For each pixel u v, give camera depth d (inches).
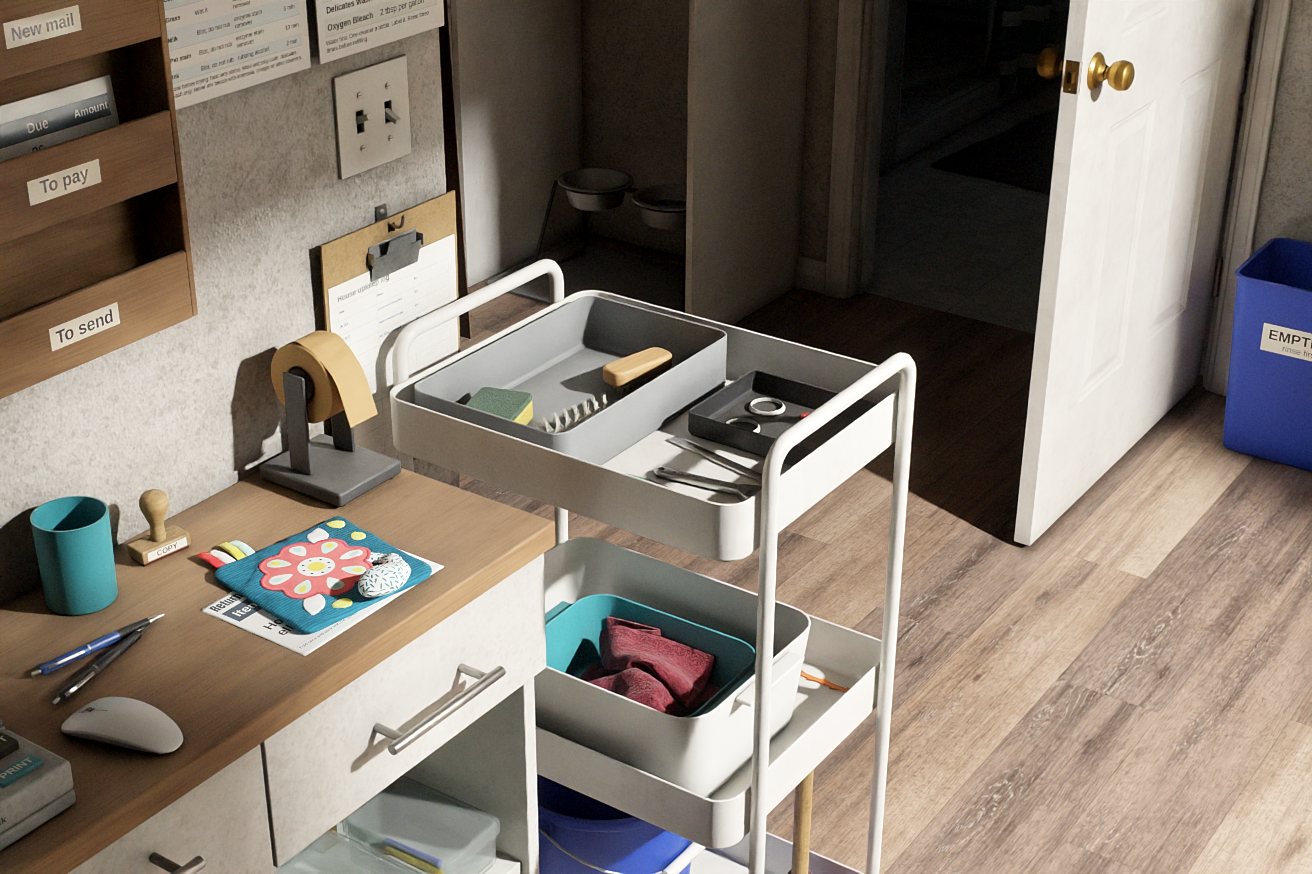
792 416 88.59
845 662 95.60
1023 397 167.76
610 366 90.22
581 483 79.53
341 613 71.31
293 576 73.39
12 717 65.66
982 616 134.96
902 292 189.68
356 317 84.22
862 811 114.91
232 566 74.35
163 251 72.91
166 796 62.87
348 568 73.91
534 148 193.42
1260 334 152.62
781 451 75.69
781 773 85.62
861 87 178.74
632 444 85.78
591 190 185.74
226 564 74.50
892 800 115.89
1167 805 115.59
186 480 78.85
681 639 93.64
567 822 92.88
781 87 178.08
